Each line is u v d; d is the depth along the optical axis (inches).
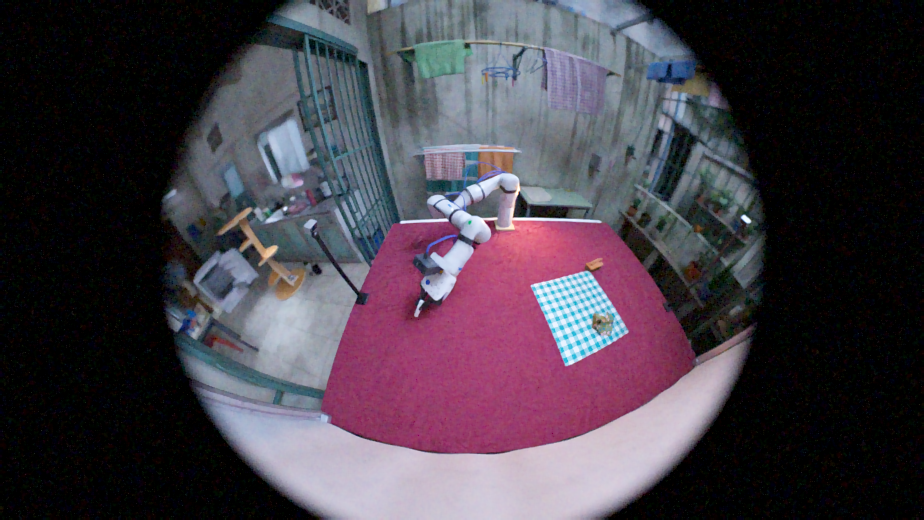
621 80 32.21
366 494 2.79
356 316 24.66
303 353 42.25
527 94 45.75
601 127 49.21
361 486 3.31
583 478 3.39
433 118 53.73
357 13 17.01
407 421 13.81
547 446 10.18
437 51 29.30
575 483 3.21
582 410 12.84
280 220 56.58
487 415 14.48
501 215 38.75
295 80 31.42
